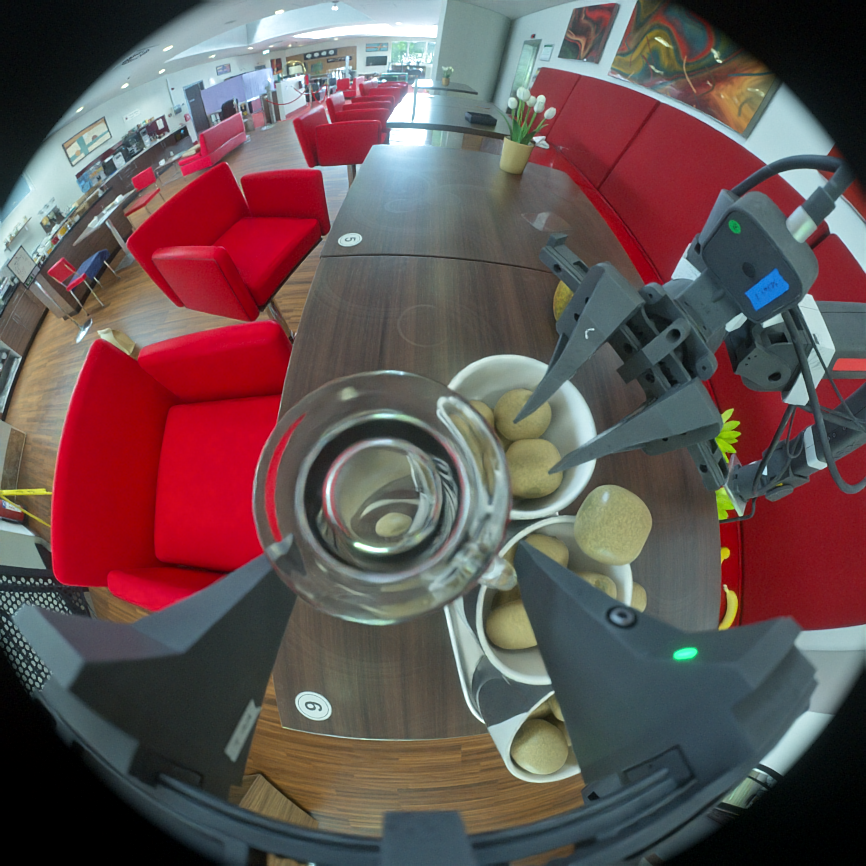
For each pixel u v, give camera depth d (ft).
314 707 0.639
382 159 1.821
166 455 1.445
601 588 0.517
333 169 7.767
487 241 1.450
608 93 2.976
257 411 1.633
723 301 0.292
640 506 0.457
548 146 5.368
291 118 12.147
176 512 1.338
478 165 1.925
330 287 1.210
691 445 0.385
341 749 2.639
